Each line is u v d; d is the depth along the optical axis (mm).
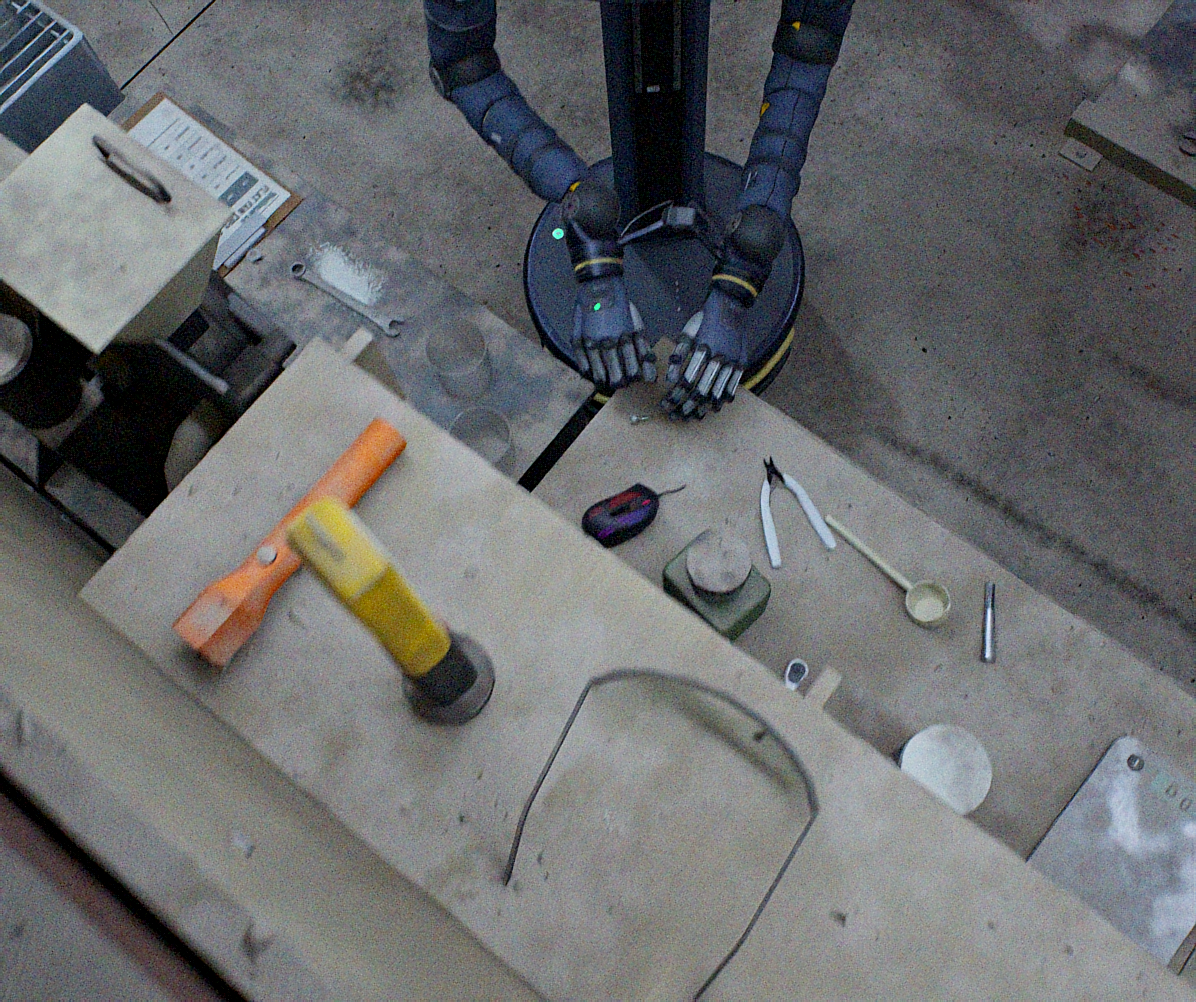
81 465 1392
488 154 2753
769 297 2321
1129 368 2533
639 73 1915
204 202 1141
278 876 486
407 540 845
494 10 1557
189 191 1145
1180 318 2565
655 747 794
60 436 1341
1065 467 2469
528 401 1771
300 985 398
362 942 491
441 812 786
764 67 2801
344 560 520
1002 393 2525
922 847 769
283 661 821
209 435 1301
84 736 455
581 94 2795
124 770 453
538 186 1544
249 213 1883
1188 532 2417
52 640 602
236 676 819
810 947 753
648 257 2358
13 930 377
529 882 770
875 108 2756
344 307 1830
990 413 2512
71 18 2914
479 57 1623
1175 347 2544
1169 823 1365
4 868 383
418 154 2760
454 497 854
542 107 2788
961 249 2634
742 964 751
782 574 1489
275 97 2822
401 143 2771
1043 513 2440
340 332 1817
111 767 441
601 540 1492
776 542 1492
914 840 770
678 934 758
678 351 1480
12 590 655
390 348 1806
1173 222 2637
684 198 2253
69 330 1104
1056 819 1373
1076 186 2674
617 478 1536
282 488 861
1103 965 744
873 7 2843
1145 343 2549
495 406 1770
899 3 2844
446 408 1772
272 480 863
